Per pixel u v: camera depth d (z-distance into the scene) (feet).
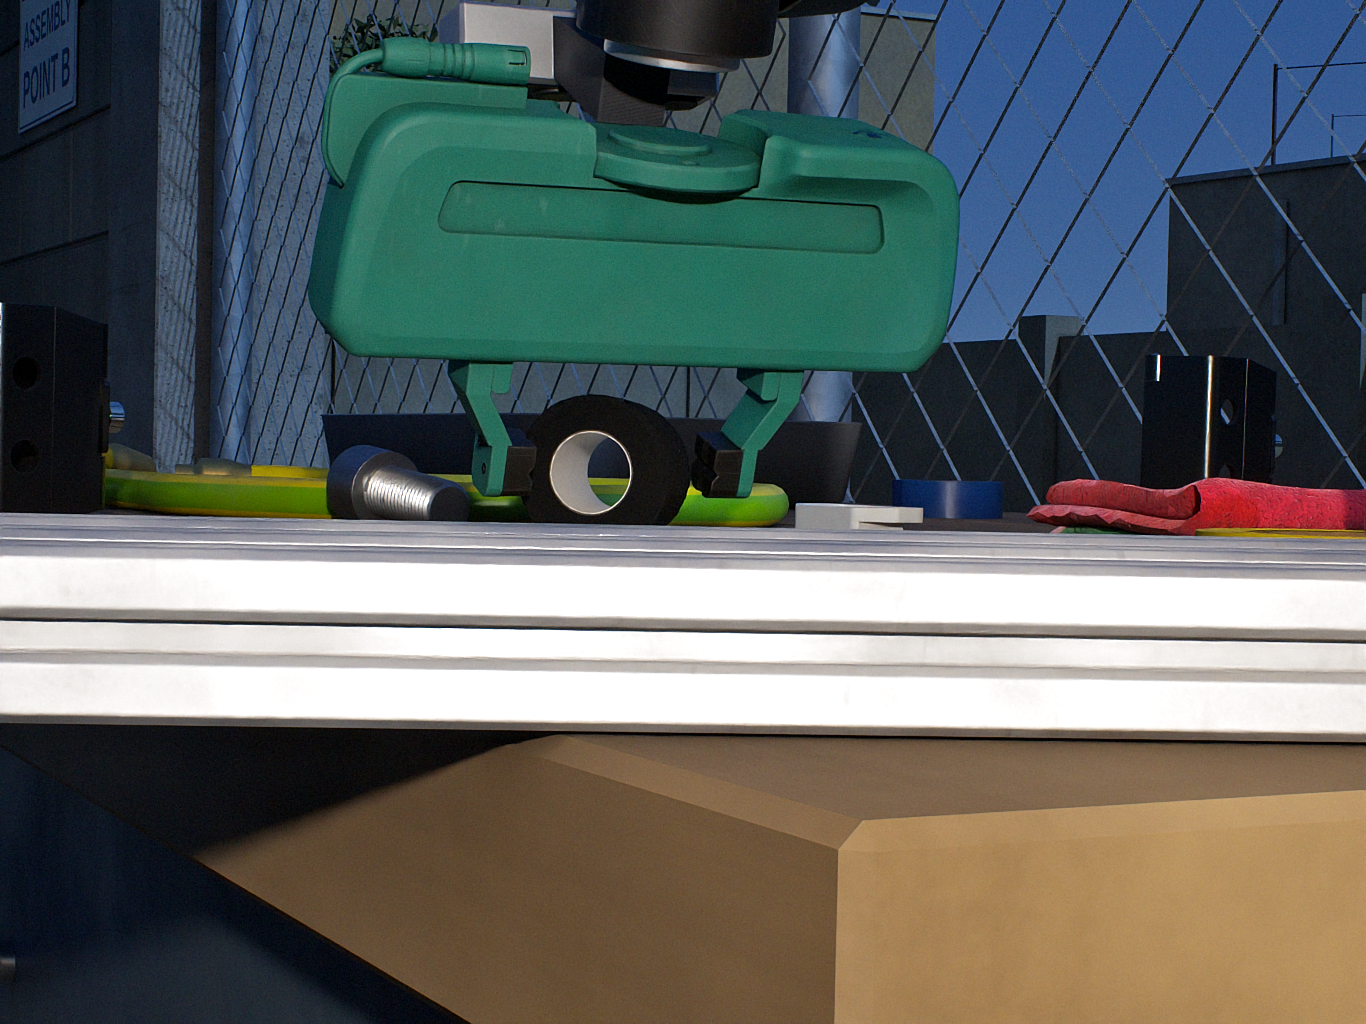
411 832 1.019
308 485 3.086
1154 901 0.748
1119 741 0.918
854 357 2.472
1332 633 0.911
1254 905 0.766
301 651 0.898
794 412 6.475
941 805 0.741
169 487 3.270
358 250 2.240
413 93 2.252
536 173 2.275
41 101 13.743
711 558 0.903
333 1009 1.395
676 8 2.235
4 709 0.880
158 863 1.745
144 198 11.711
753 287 2.401
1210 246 4.950
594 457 4.186
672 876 0.800
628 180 2.285
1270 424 3.634
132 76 11.939
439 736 0.990
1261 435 3.622
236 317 11.413
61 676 0.881
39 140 13.921
